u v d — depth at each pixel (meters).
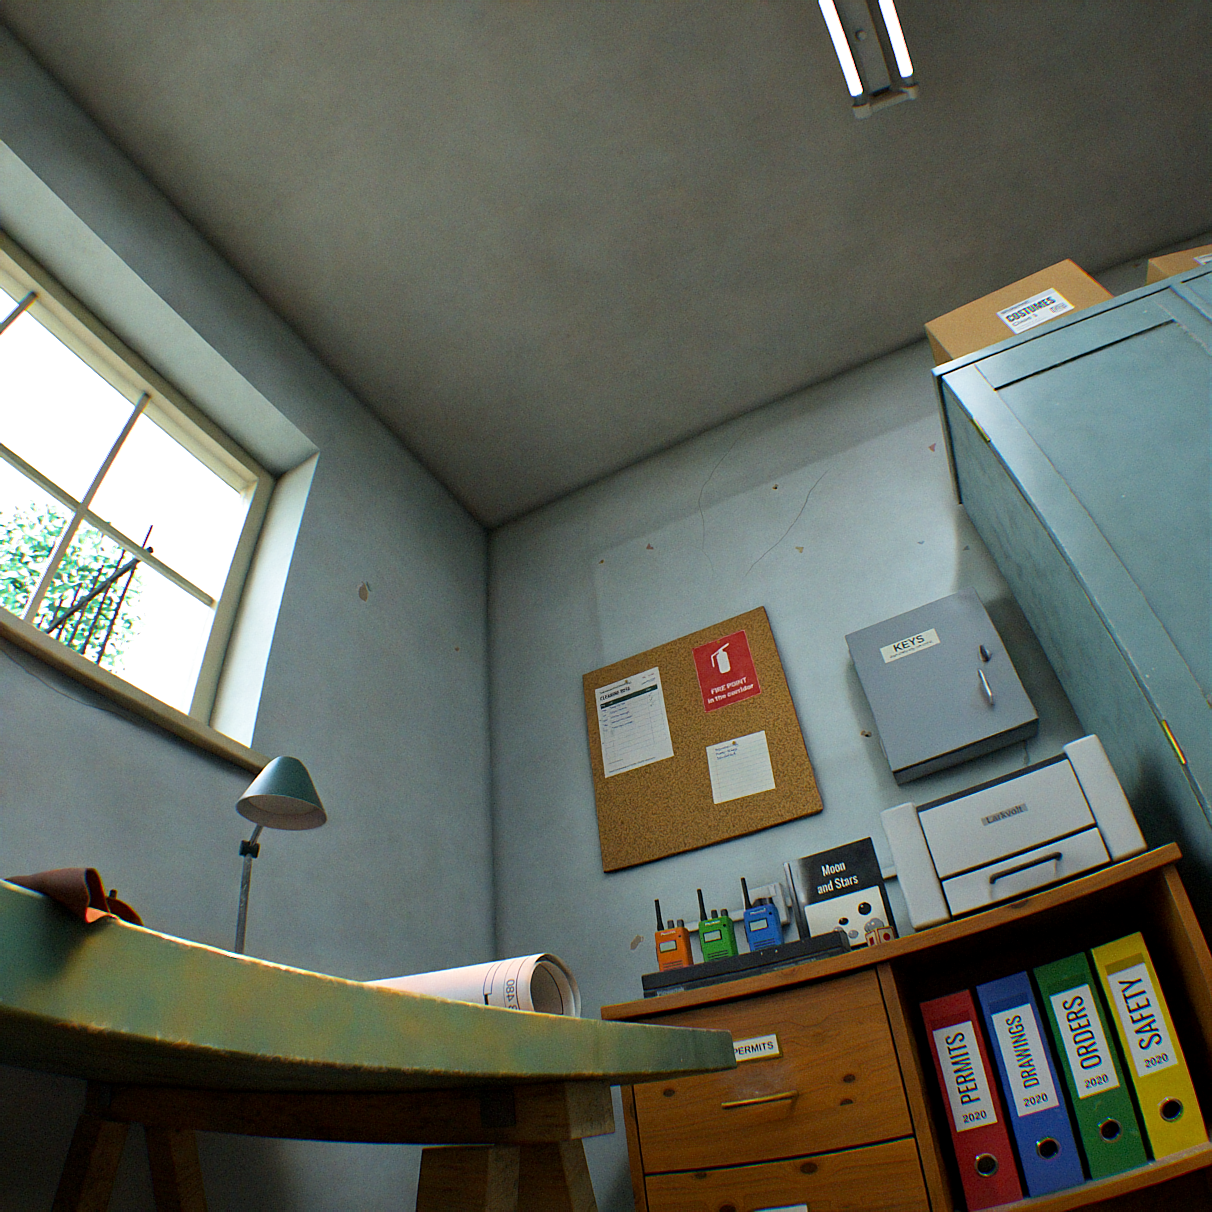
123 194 1.320
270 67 1.278
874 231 1.794
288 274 1.712
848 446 2.012
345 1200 0.961
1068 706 1.349
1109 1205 0.816
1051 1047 0.871
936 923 0.918
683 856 1.597
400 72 1.350
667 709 1.811
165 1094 0.600
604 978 1.518
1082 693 1.220
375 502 1.960
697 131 1.548
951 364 1.375
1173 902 0.772
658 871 1.605
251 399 1.635
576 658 2.070
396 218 1.643
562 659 2.093
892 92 1.422
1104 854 0.841
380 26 1.255
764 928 1.112
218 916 1.028
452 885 1.633
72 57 1.126
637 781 1.740
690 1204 0.843
